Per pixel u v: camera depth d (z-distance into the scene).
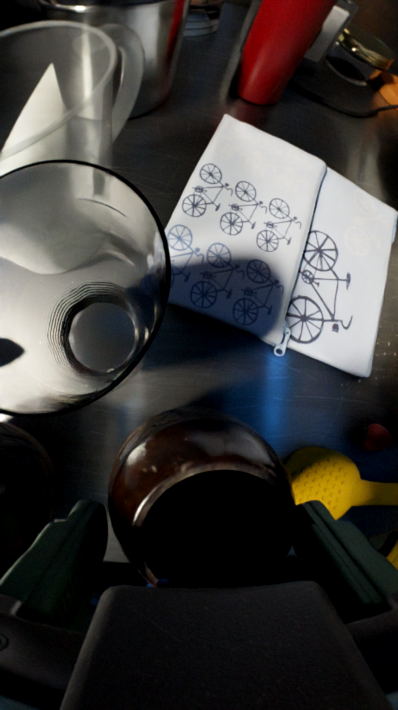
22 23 0.256
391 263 0.260
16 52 0.319
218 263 0.207
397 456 0.245
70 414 0.193
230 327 0.220
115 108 0.197
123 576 0.901
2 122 0.357
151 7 0.108
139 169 0.215
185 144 0.225
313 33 0.152
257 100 0.239
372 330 0.233
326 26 0.187
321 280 0.232
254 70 0.203
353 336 0.230
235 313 0.201
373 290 0.238
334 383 0.235
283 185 0.225
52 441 0.188
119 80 0.167
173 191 0.219
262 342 0.224
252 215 0.217
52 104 0.204
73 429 0.192
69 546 0.080
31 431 0.185
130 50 0.140
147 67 0.164
